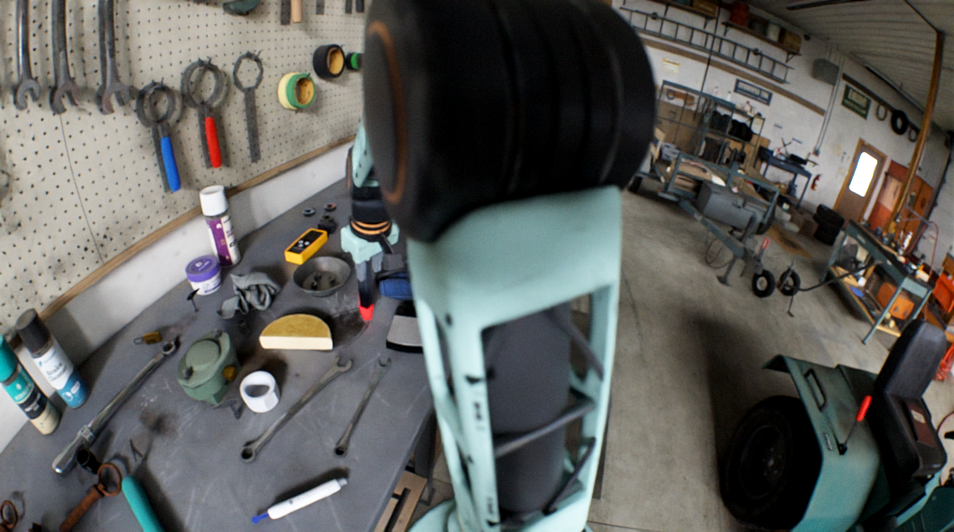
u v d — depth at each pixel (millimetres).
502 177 108
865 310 2197
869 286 2511
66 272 396
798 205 5437
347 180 459
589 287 142
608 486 1266
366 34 130
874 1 1619
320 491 396
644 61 112
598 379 178
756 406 1195
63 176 355
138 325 572
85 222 425
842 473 633
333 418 513
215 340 510
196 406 469
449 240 119
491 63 90
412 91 89
